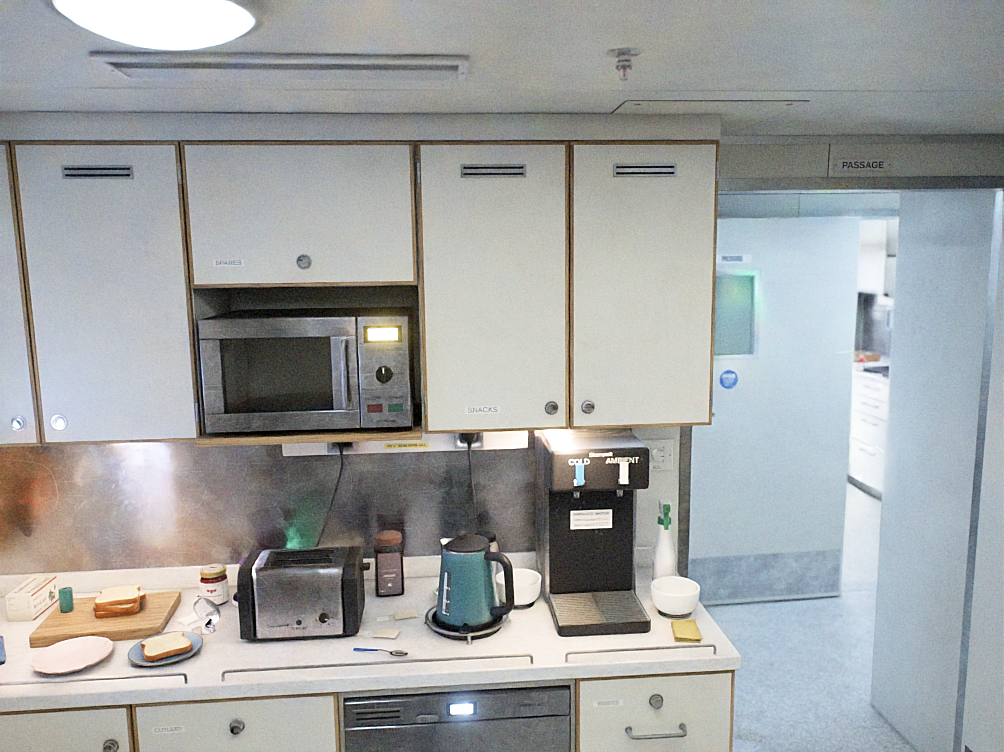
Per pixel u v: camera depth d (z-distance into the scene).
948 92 1.660
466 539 1.986
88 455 2.197
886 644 3.113
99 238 1.787
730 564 4.127
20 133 1.741
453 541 1.977
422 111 1.786
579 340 1.913
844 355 4.042
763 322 3.957
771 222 3.886
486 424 1.925
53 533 2.221
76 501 2.213
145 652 1.841
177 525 2.246
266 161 1.792
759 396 4.013
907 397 2.928
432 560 2.313
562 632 1.936
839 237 3.945
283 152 1.792
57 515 2.214
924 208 2.798
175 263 1.809
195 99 1.625
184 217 1.799
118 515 2.228
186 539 2.254
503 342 1.898
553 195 1.856
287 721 1.784
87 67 1.349
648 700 1.850
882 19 1.131
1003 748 2.362
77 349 1.819
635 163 1.861
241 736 1.780
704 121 1.859
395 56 1.284
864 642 3.748
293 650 1.895
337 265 1.839
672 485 2.356
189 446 2.216
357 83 1.494
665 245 1.896
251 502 2.254
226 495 2.245
